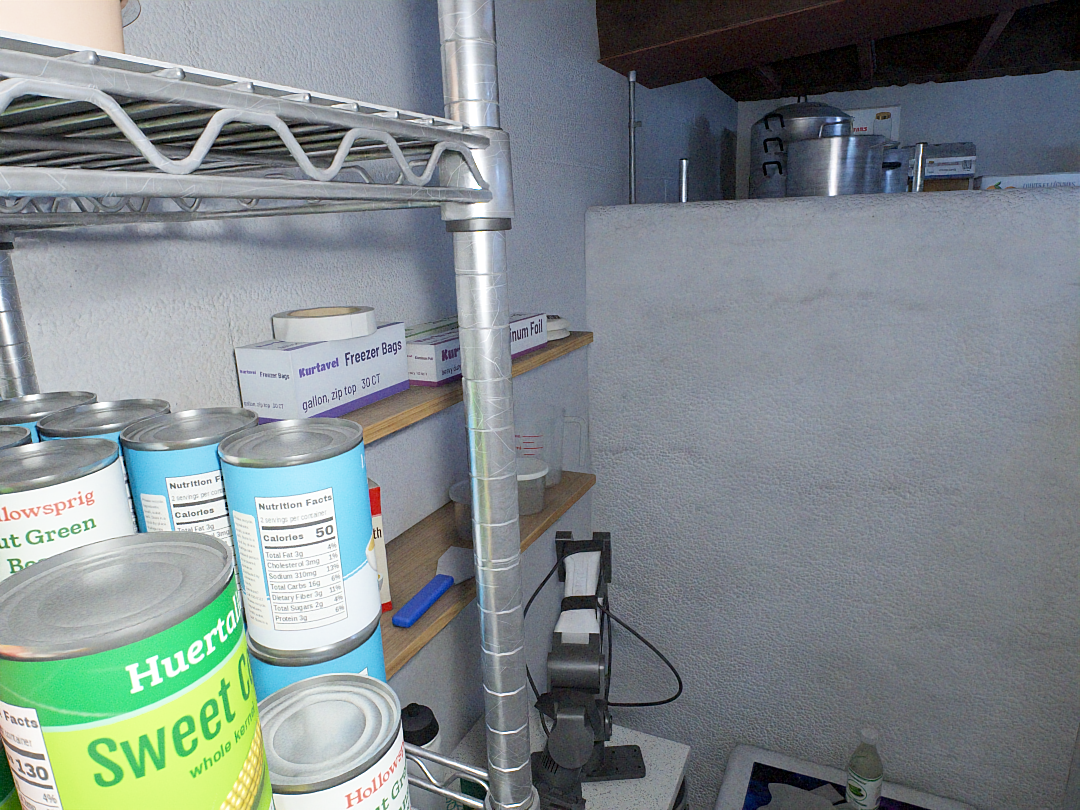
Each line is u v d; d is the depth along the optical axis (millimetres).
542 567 1656
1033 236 1340
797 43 1777
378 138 242
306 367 712
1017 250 1356
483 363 336
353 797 295
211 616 219
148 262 702
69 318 636
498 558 363
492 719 390
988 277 1387
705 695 1902
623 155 1947
